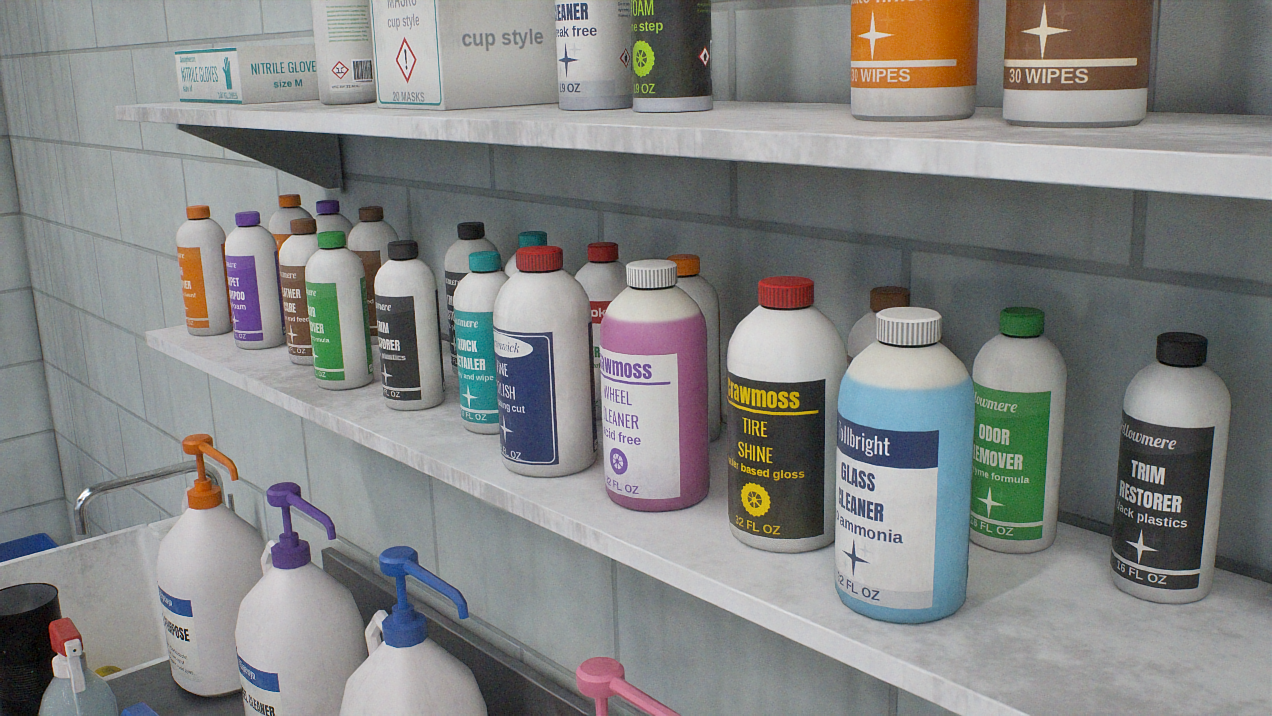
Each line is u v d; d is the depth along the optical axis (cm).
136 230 246.7
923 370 74.7
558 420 105.7
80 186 270.4
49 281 305.3
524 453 106.7
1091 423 91.1
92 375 291.2
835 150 70.1
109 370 279.6
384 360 127.8
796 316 86.9
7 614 163.5
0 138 308.5
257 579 171.3
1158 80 82.1
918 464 74.9
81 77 255.9
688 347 95.5
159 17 216.0
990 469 87.2
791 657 121.4
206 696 171.7
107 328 274.6
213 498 170.1
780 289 86.8
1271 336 79.6
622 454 97.9
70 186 276.3
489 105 114.6
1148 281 85.5
